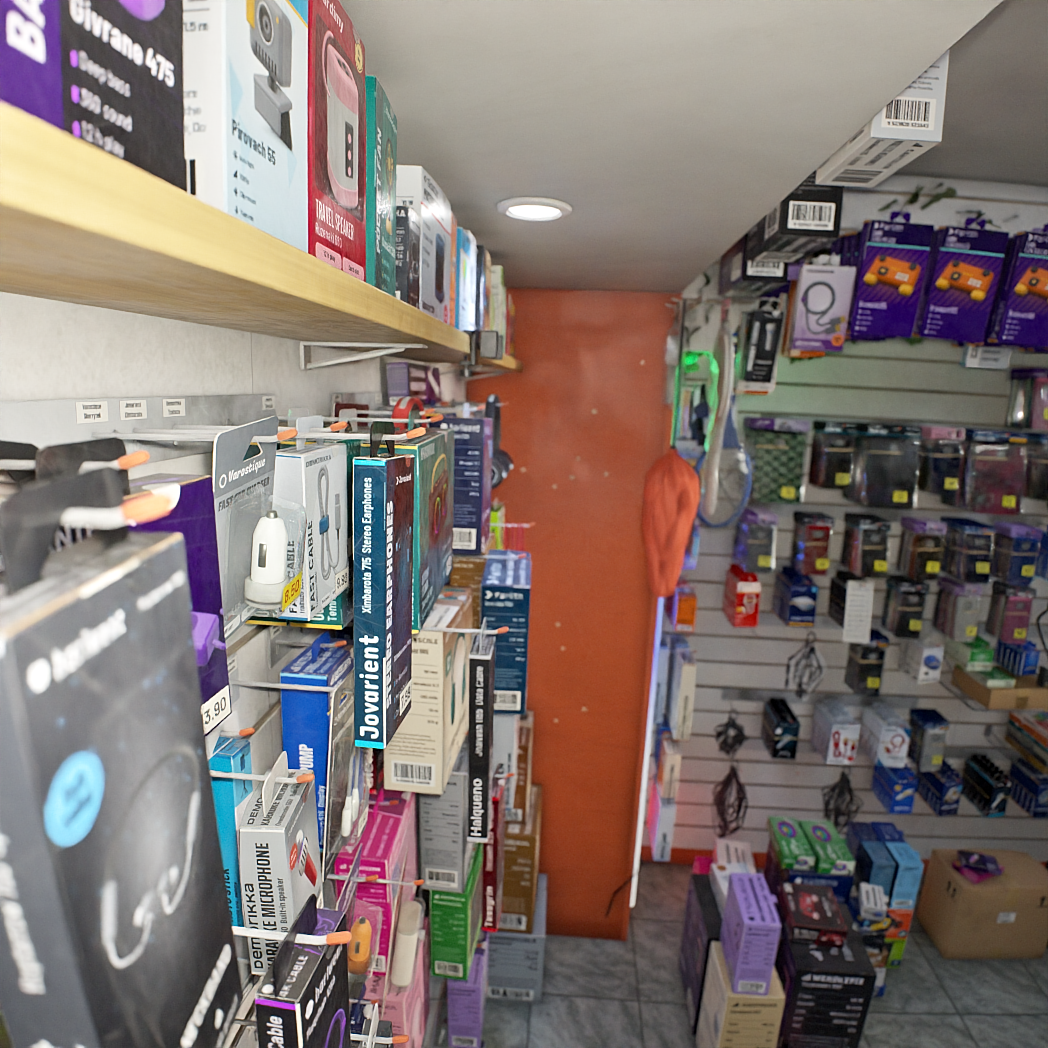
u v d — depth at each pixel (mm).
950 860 2113
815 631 2274
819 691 2332
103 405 402
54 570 153
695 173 765
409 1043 979
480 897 1347
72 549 170
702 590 2274
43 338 353
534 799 1936
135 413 434
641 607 1887
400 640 452
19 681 122
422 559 563
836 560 2230
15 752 124
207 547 314
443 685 766
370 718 424
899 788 2186
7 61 170
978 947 2029
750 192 826
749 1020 1545
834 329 1469
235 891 508
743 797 2427
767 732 2259
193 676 198
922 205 1612
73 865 138
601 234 1097
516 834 1776
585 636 1918
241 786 501
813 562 2016
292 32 327
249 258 279
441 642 758
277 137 322
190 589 302
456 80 549
